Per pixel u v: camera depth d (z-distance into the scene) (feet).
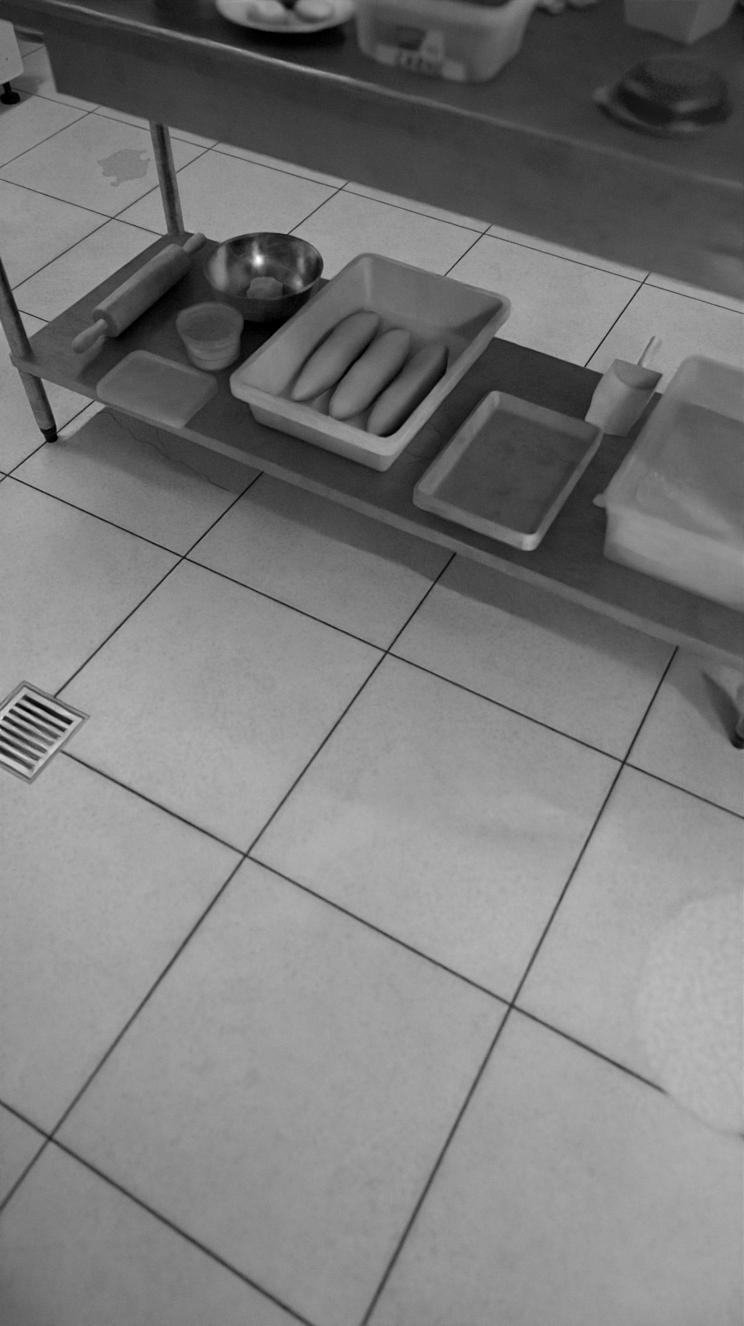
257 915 4.435
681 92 3.000
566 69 3.347
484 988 4.246
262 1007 4.184
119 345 5.869
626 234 3.474
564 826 4.730
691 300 7.486
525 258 7.816
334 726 5.065
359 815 4.752
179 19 3.565
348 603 5.578
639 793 4.847
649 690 5.233
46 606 5.532
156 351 5.837
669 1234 3.689
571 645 5.413
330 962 4.307
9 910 4.434
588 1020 4.167
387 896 4.499
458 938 4.382
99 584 5.641
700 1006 4.209
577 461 5.135
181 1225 3.685
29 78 9.704
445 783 4.867
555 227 3.596
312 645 5.389
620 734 5.059
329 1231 3.680
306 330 5.638
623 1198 3.760
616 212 3.433
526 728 5.074
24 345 5.737
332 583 5.669
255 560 5.772
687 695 5.216
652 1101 3.973
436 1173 3.804
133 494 6.100
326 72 3.307
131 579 5.667
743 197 2.887
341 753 4.966
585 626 5.498
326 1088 3.988
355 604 5.574
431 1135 3.886
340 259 7.771
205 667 5.287
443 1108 3.948
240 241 6.150
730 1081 4.024
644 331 7.231
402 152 3.695
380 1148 3.855
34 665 5.279
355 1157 3.835
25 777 4.865
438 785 4.860
